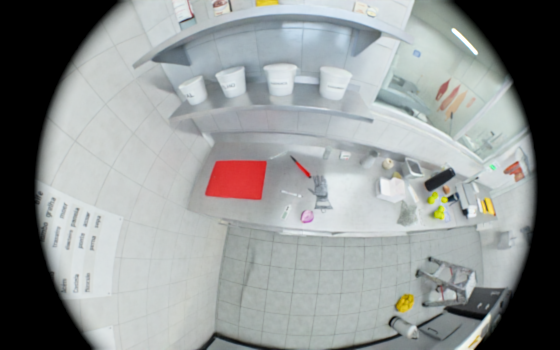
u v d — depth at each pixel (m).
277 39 0.331
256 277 1.286
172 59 0.284
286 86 0.409
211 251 1.154
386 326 0.866
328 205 0.724
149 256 0.454
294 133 0.843
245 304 1.133
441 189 0.751
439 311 0.717
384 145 0.785
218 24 0.154
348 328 0.947
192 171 0.859
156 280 0.460
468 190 0.615
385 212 0.696
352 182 0.791
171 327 0.422
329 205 0.724
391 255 1.313
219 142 0.965
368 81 0.433
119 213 0.307
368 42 0.220
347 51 0.336
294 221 0.694
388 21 0.160
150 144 0.461
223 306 1.100
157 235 0.538
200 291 0.879
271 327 1.007
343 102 0.434
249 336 0.935
